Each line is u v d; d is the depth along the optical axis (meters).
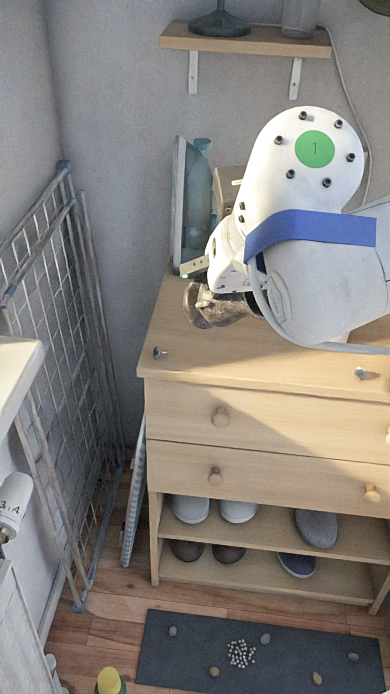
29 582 1.186
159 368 0.899
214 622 1.356
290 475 1.050
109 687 1.068
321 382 0.887
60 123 1.094
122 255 1.274
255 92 1.018
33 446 1.123
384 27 0.933
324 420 0.944
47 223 1.028
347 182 0.343
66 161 1.102
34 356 0.758
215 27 0.844
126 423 1.649
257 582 1.374
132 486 1.225
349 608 1.401
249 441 1.000
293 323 0.347
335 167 0.342
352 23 0.934
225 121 1.057
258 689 1.246
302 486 1.067
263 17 0.942
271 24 0.936
